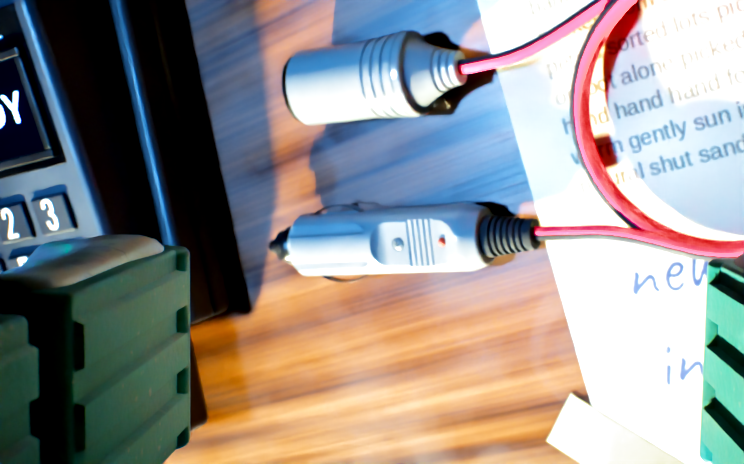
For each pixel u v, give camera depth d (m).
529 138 0.299
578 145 0.280
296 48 0.334
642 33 0.279
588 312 0.299
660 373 0.291
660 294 0.288
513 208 0.306
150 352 0.087
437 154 0.315
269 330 0.357
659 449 0.294
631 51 0.281
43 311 0.070
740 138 0.271
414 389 0.332
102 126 0.332
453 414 0.326
